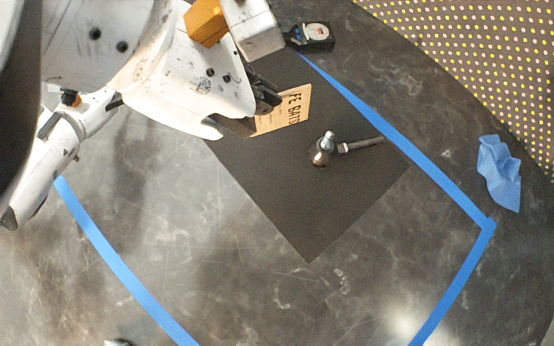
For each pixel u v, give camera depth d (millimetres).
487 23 484
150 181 582
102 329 490
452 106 642
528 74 478
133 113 628
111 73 147
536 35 400
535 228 550
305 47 660
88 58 130
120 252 538
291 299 518
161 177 584
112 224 554
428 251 542
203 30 185
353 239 551
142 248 542
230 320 506
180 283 524
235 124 243
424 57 685
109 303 507
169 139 609
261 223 559
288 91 323
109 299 509
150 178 583
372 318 505
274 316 509
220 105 210
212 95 199
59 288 509
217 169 590
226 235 552
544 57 415
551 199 571
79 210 561
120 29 132
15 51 58
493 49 518
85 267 526
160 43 163
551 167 562
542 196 574
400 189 580
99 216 558
